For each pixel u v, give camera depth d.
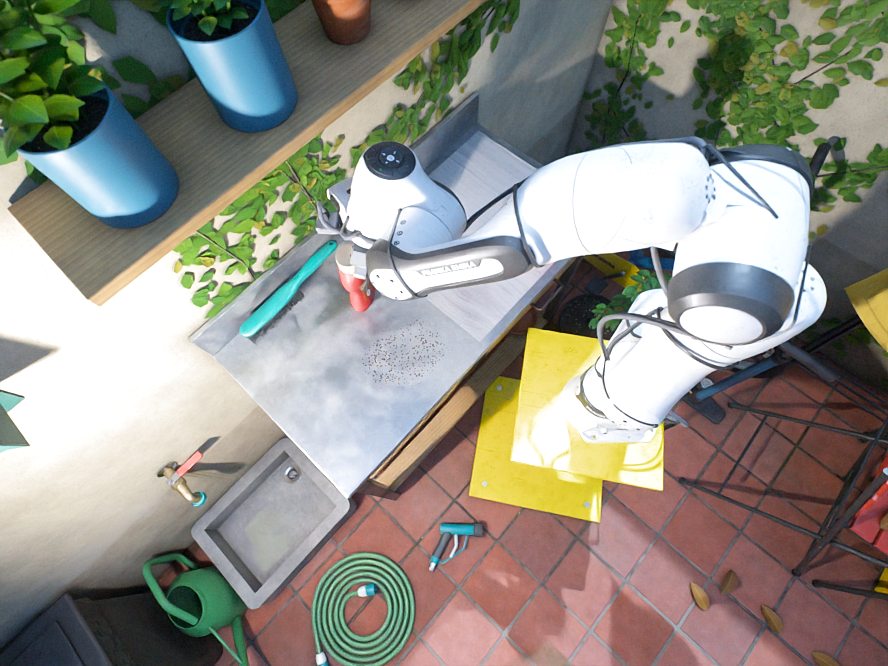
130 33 0.526
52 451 0.848
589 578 1.534
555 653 1.461
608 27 1.456
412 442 1.533
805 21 1.111
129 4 0.508
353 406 0.945
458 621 1.505
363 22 0.595
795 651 1.435
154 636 1.270
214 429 1.238
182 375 0.990
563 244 0.495
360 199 0.640
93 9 0.484
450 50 0.958
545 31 1.208
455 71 1.028
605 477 1.012
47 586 1.118
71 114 0.400
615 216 0.440
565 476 1.644
